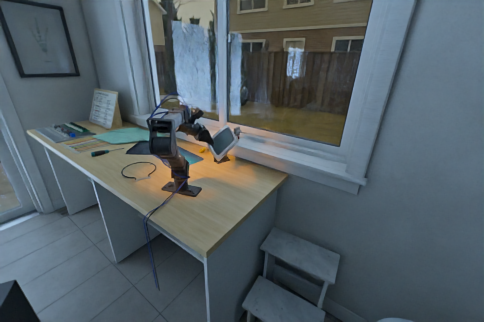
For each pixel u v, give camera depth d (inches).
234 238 38.21
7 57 65.55
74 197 82.93
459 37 26.86
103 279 59.56
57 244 70.16
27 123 72.91
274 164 48.72
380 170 36.84
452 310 37.16
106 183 42.29
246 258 45.34
